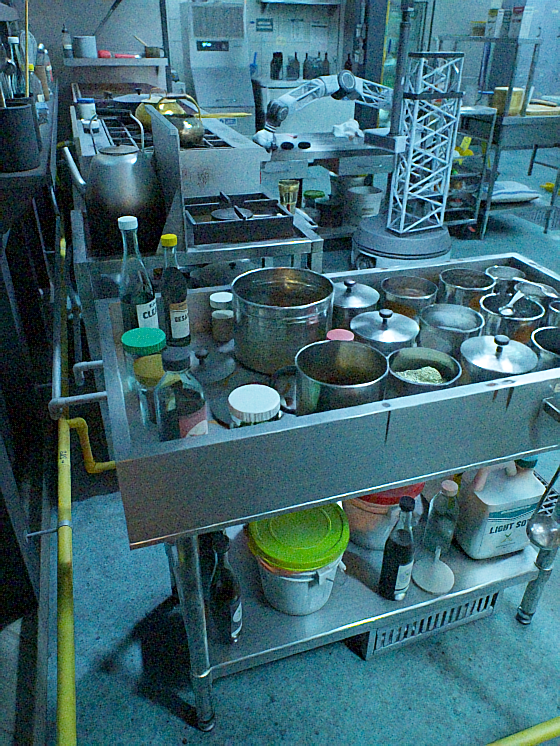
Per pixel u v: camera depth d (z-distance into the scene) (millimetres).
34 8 3836
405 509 1186
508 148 7495
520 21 3612
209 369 1112
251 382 1096
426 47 6156
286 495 878
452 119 3179
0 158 1445
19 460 1873
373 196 3851
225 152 2168
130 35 4085
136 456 756
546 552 1375
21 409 1890
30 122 1456
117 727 1280
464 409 911
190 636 1095
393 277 1337
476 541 1385
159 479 783
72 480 1969
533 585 1439
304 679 1381
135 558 1686
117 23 4025
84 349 2761
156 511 810
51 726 1280
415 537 1482
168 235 1106
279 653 1220
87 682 1367
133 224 1021
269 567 1205
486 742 1264
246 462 819
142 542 829
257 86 6191
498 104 3880
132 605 1549
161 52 4185
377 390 896
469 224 4218
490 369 975
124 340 1010
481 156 4009
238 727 1284
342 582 1359
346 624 1263
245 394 868
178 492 806
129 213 1700
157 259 1653
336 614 1285
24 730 1159
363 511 1362
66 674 1070
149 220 1742
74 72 4024
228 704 1327
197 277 3013
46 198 4162
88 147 2153
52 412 1357
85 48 3906
